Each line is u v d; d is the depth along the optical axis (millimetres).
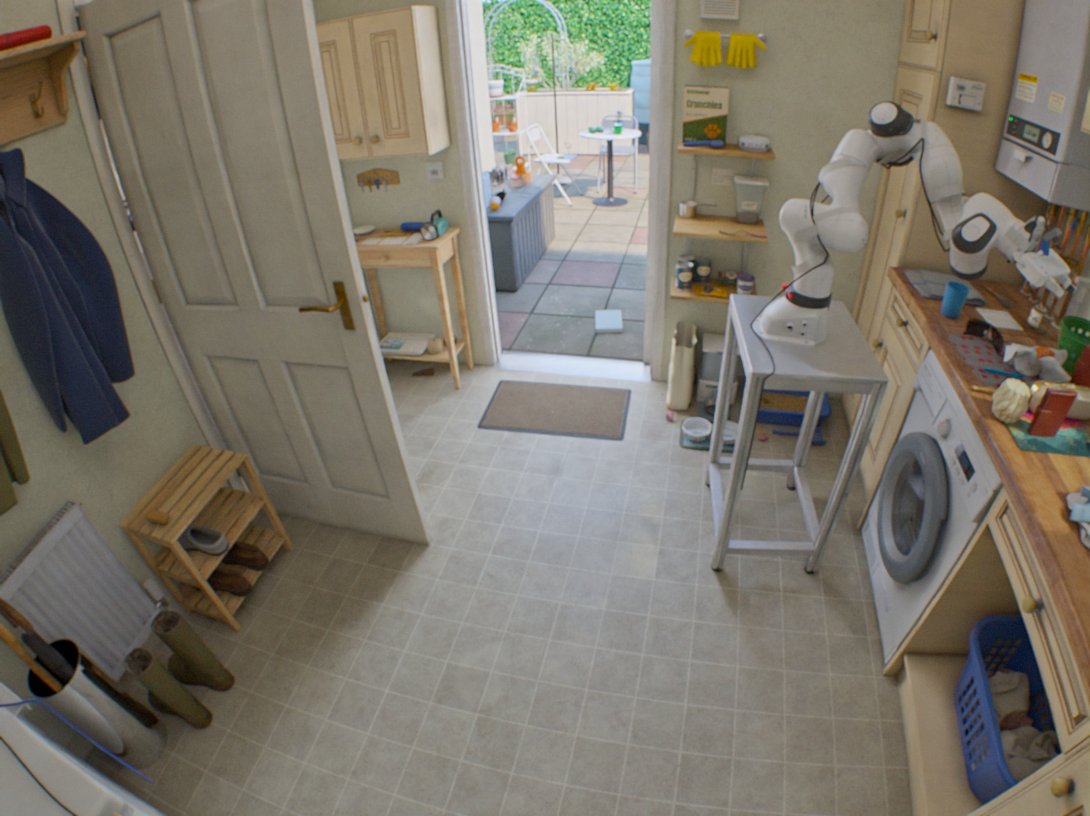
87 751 1293
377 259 2531
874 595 1778
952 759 1179
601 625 1790
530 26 8774
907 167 1756
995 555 1165
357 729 1491
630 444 2522
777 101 1999
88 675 1127
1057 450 1034
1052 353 1252
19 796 533
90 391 1255
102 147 1267
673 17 1875
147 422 1624
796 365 1451
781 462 2185
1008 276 1761
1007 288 1743
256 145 1235
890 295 1939
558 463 2437
